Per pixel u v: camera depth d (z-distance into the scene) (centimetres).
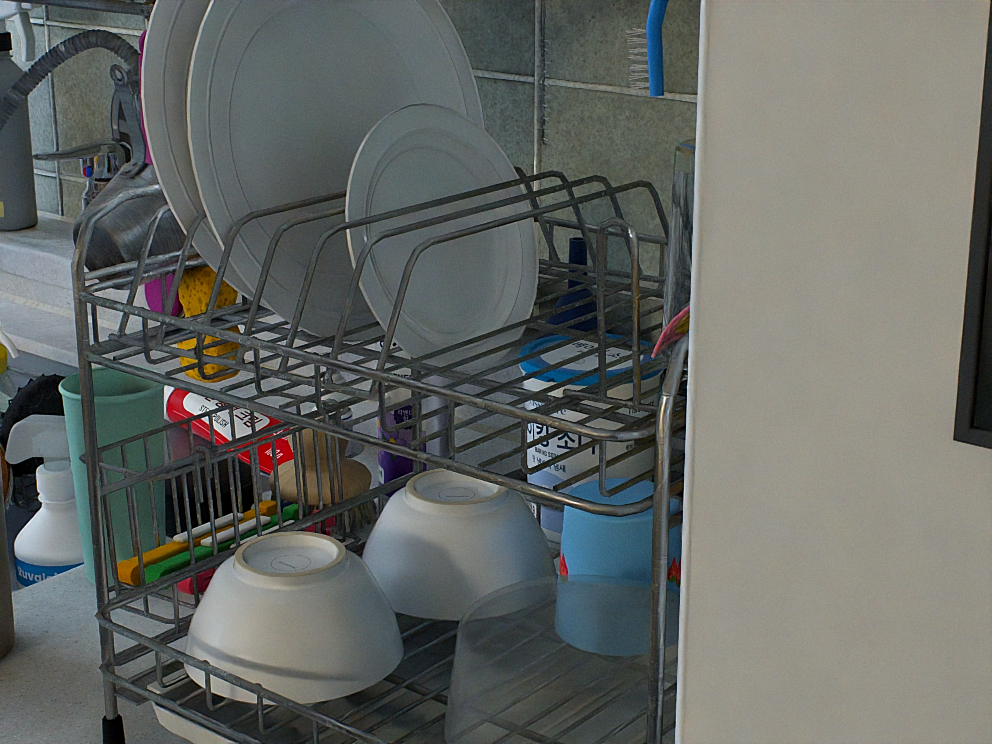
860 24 48.1
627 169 138.3
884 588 52.0
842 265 50.3
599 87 138.0
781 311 51.9
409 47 93.1
